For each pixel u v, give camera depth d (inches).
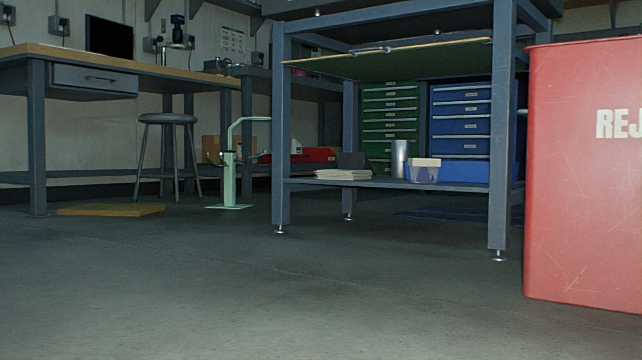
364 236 73.66
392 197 140.54
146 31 138.81
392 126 167.08
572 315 38.14
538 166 41.57
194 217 93.13
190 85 123.28
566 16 153.74
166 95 139.78
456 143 145.32
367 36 86.80
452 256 59.81
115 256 57.86
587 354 30.67
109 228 78.81
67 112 121.92
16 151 112.94
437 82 153.40
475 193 144.32
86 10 124.81
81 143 125.04
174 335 33.14
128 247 63.36
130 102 135.64
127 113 135.03
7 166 111.56
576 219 40.21
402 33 84.39
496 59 57.08
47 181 118.70
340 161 84.31
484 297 42.72
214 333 33.58
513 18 56.59
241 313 37.81
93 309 38.41
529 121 42.03
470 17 74.15
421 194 150.91
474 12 71.53
